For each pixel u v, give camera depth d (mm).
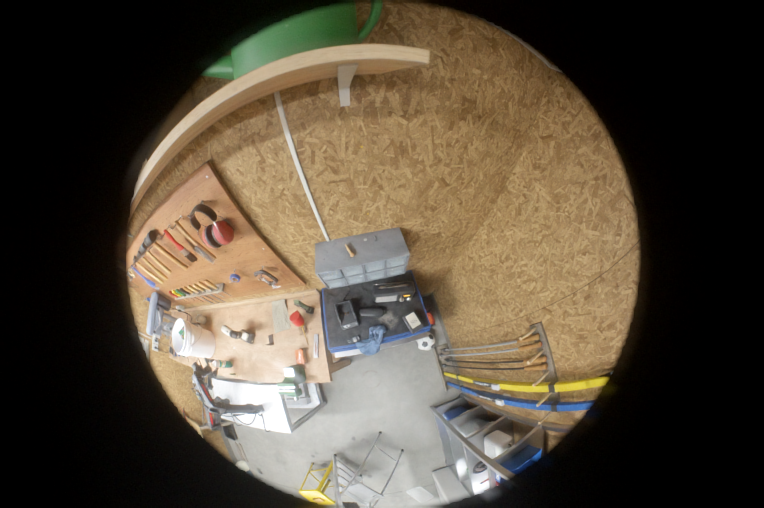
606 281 192
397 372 1528
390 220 689
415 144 419
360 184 504
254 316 992
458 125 373
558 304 420
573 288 347
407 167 486
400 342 935
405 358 1615
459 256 1205
